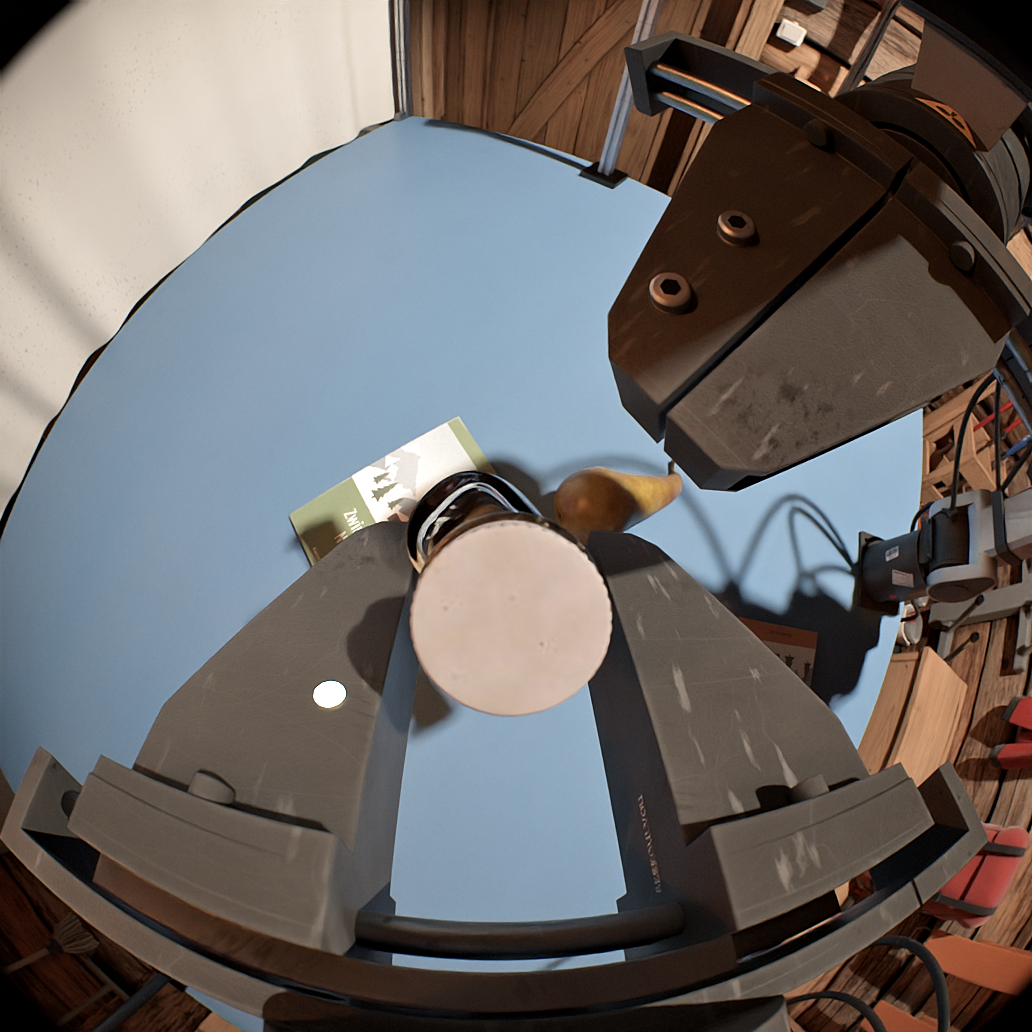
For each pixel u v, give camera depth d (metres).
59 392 0.338
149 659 0.298
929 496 1.143
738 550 0.381
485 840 0.294
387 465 0.366
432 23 0.703
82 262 0.265
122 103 0.135
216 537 0.339
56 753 0.235
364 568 0.079
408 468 0.367
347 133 0.515
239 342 0.396
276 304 0.414
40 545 0.302
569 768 0.318
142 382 0.374
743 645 0.068
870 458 0.435
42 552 0.300
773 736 0.050
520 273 0.448
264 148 0.413
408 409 0.389
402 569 0.080
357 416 0.383
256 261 0.433
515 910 0.274
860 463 0.430
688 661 0.064
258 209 0.468
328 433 0.376
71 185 0.167
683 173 1.012
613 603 0.077
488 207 0.483
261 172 0.451
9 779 0.184
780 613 0.369
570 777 0.316
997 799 0.454
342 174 0.498
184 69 0.172
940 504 0.285
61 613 0.288
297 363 0.393
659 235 0.055
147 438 0.356
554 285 0.447
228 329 0.400
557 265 0.458
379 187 0.488
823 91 0.442
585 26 0.687
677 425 0.054
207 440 0.363
